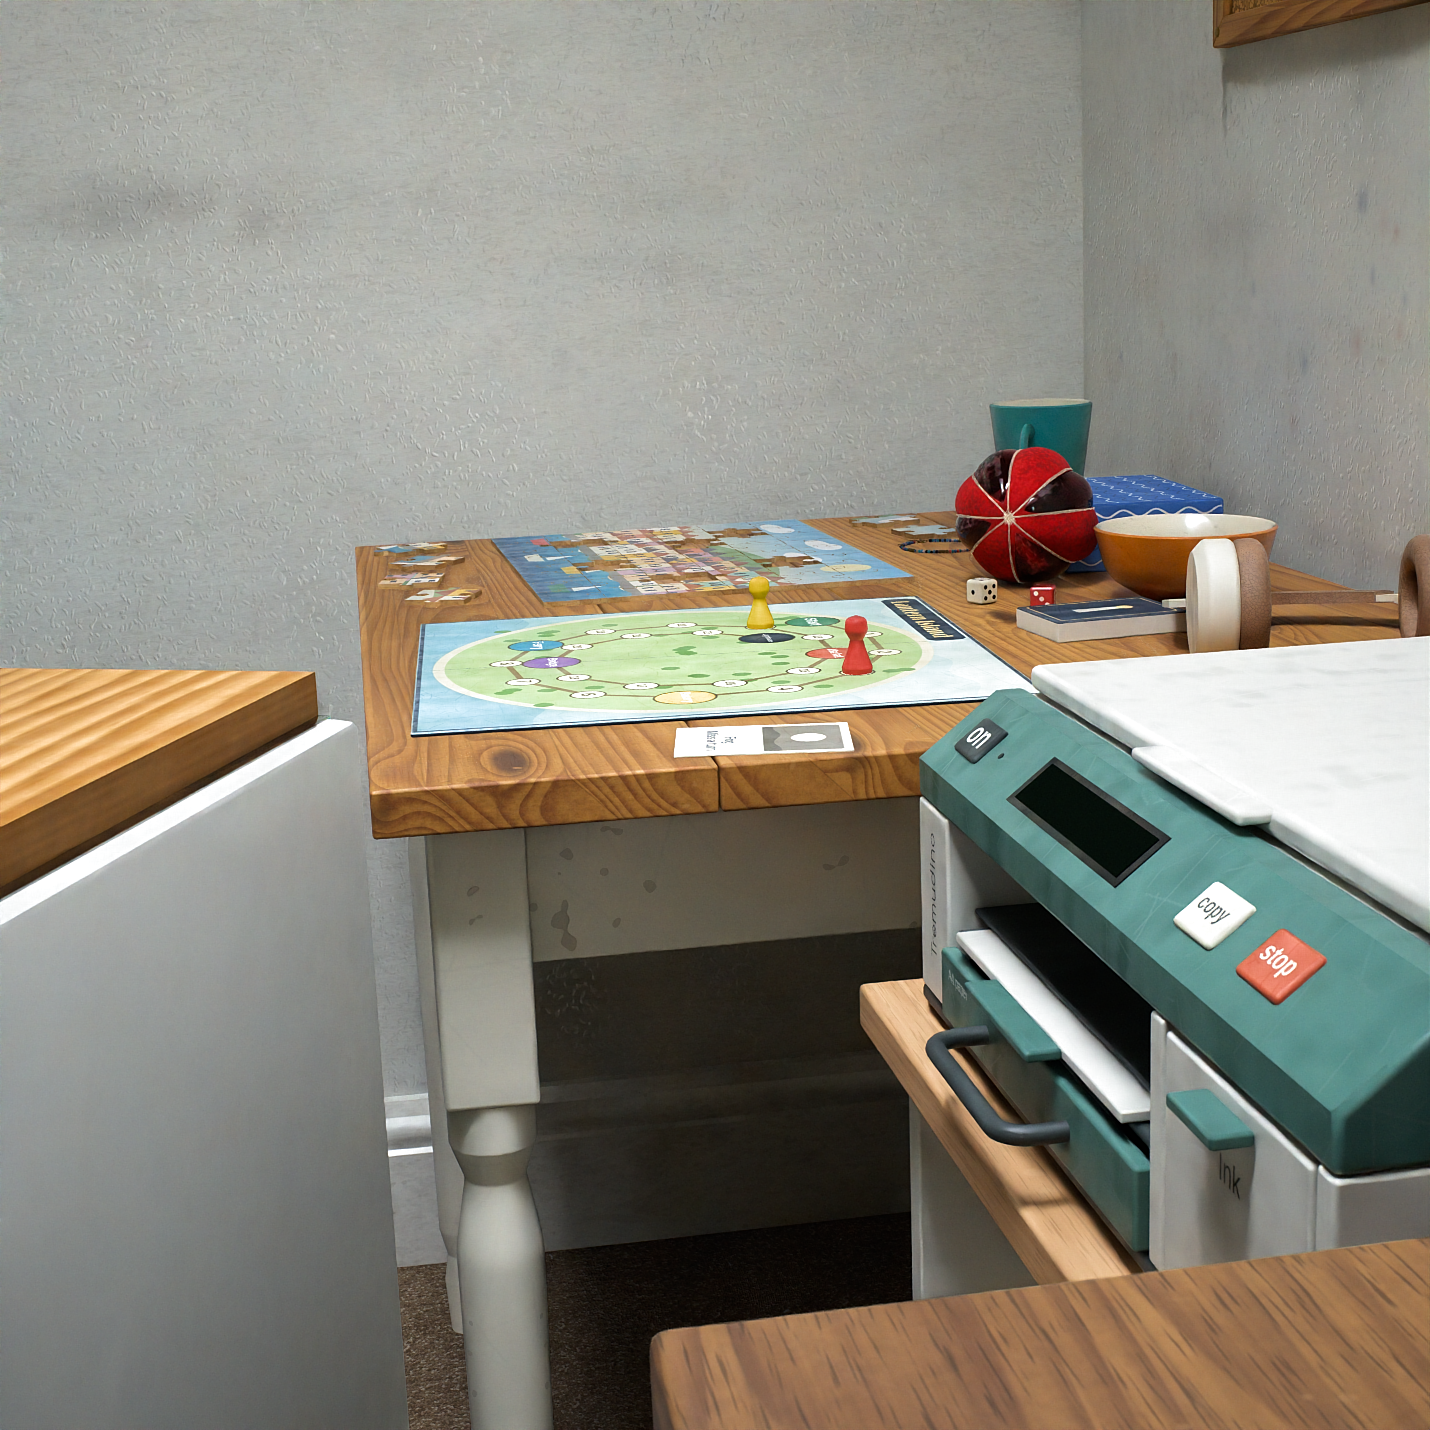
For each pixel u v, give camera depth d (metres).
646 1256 2.105
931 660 1.256
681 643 1.341
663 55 1.933
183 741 0.849
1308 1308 0.454
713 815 1.084
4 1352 0.690
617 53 1.926
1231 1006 0.631
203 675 0.973
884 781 1.052
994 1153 0.826
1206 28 1.706
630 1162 2.117
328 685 1.997
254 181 1.897
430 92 1.906
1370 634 1.296
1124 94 1.894
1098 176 1.975
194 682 0.957
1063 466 1.500
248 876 0.862
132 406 1.918
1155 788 0.780
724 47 1.940
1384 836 0.672
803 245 1.988
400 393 1.954
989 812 0.860
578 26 1.916
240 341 1.922
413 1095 2.088
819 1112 2.140
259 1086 0.874
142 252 1.893
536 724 1.129
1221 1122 0.617
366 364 1.944
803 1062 2.141
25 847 0.737
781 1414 0.422
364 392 1.949
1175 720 0.841
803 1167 2.149
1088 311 2.029
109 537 1.937
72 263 1.885
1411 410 1.422
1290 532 1.624
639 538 1.818
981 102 1.988
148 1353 0.784
